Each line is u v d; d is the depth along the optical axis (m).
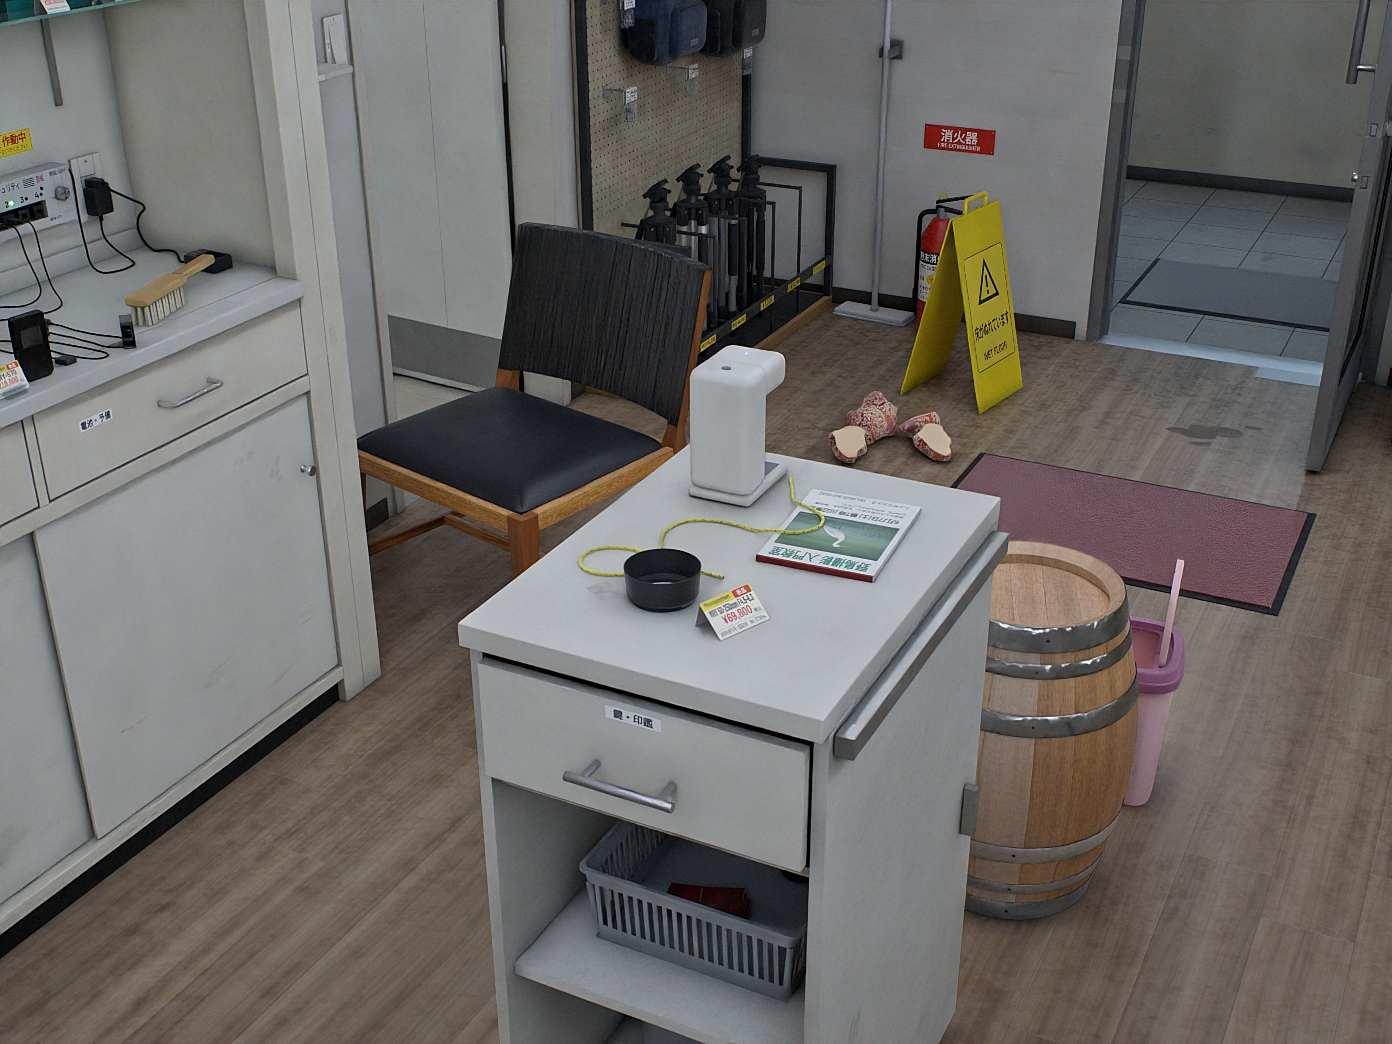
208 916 2.796
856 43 5.341
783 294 5.321
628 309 3.722
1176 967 2.663
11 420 2.457
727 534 2.040
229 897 2.841
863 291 5.684
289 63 2.868
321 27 3.607
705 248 4.986
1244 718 3.330
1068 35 5.019
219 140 3.011
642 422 4.777
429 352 5.022
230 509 2.978
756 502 2.124
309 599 3.242
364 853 2.950
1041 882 2.716
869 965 2.008
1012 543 2.785
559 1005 2.245
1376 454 4.529
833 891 1.808
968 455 4.543
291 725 3.288
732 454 2.078
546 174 4.587
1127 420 4.764
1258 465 4.468
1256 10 6.792
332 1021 2.566
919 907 2.179
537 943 2.130
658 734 1.773
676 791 1.795
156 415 2.748
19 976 2.664
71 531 2.643
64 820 2.780
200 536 2.920
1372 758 3.198
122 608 2.781
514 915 2.071
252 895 2.846
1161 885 2.852
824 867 1.761
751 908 2.184
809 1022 1.865
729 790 1.758
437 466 3.474
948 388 5.005
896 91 5.343
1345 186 6.906
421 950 2.714
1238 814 3.036
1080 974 2.650
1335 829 2.993
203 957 2.702
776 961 1.997
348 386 3.202
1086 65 5.030
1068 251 5.292
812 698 1.693
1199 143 7.111
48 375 2.560
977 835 2.670
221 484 2.943
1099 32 4.973
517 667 1.848
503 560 3.989
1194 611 3.734
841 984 1.912
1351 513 4.192
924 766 2.055
